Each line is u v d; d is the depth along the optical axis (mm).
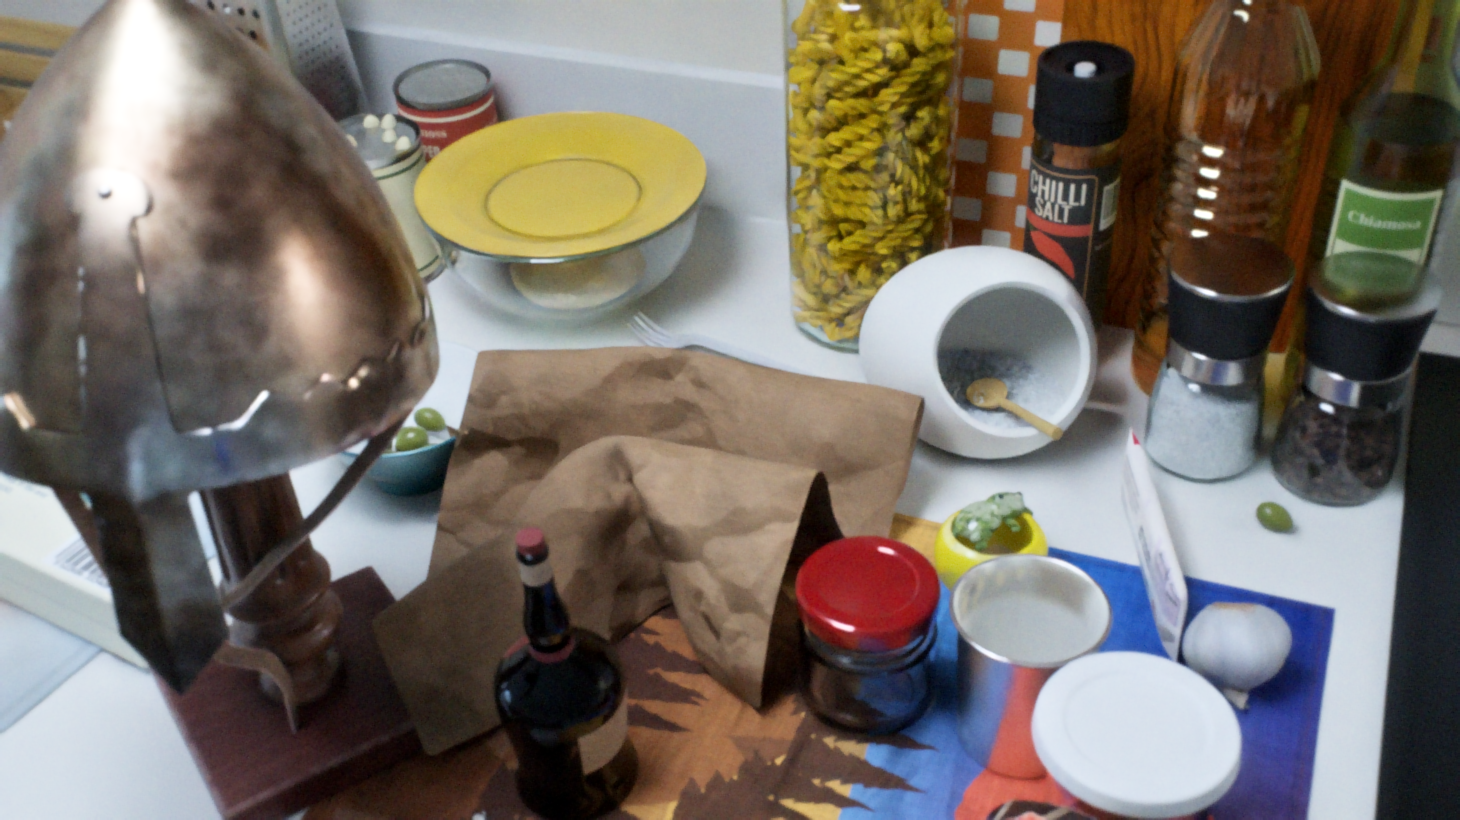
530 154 1155
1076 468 982
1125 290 1080
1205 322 897
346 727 811
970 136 1103
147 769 828
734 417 940
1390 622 869
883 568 802
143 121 598
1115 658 732
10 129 625
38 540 893
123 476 599
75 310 591
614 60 1206
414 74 1221
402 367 657
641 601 889
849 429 922
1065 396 993
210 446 601
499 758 820
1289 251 1025
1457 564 895
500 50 1229
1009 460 991
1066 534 935
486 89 1193
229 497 741
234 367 601
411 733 813
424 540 957
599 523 851
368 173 676
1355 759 797
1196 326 903
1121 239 1062
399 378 655
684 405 956
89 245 588
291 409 613
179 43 614
